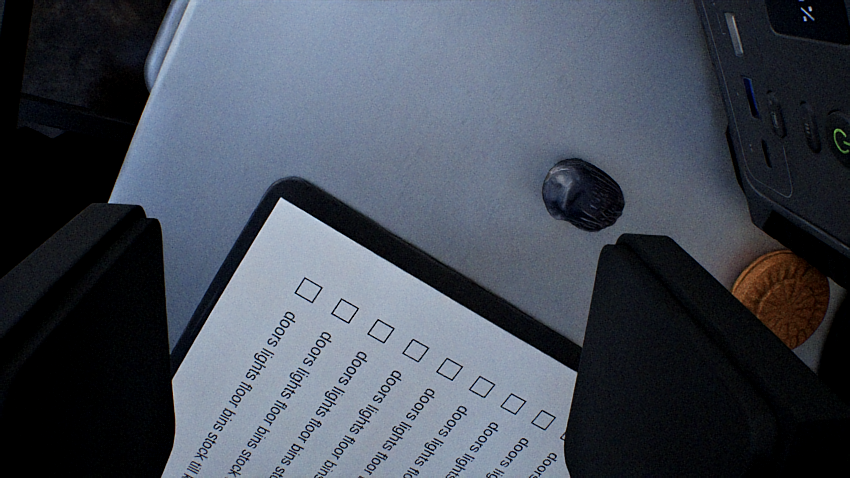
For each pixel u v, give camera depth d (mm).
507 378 274
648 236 76
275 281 253
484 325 265
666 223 262
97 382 56
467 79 238
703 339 55
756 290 260
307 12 226
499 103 242
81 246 59
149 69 308
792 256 259
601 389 75
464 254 260
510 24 233
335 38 230
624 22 235
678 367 57
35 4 1025
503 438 284
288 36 229
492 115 243
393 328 263
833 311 282
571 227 259
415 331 264
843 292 280
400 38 232
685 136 251
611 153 251
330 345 264
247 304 255
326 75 234
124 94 1090
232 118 236
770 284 260
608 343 74
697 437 52
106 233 63
